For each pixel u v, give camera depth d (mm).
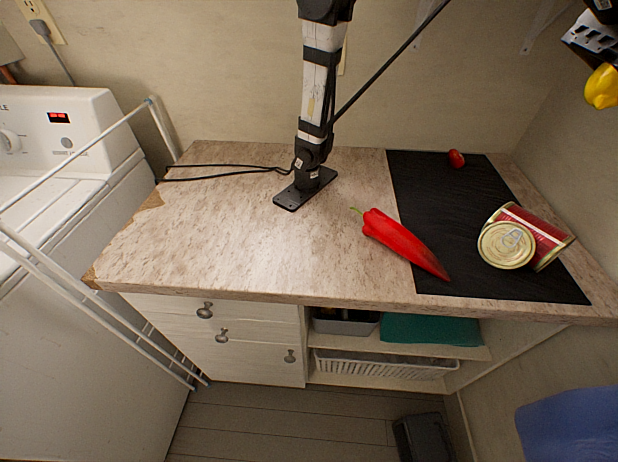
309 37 410
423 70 661
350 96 719
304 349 789
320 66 436
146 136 855
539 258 453
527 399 685
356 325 745
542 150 685
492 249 507
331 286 473
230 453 990
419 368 931
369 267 503
